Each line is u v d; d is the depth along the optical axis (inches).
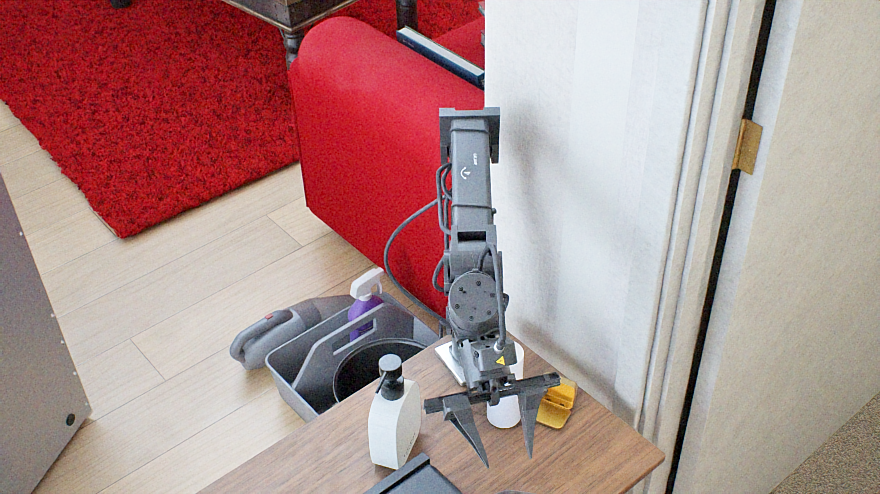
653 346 57.97
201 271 107.36
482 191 51.70
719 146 49.48
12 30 147.69
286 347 92.58
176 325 101.20
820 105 52.03
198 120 127.96
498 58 57.37
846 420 88.83
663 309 55.76
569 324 63.87
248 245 110.44
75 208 116.30
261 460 57.98
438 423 59.73
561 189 58.23
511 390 48.16
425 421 59.87
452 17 146.73
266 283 105.65
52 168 122.51
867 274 71.72
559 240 60.64
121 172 119.88
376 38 93.28
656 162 50.15
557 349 66.31
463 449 58.22
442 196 57.51
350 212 102.21
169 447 89.44
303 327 95.82
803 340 69.45
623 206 54.57
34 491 86.16
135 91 133.47
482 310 46.07
